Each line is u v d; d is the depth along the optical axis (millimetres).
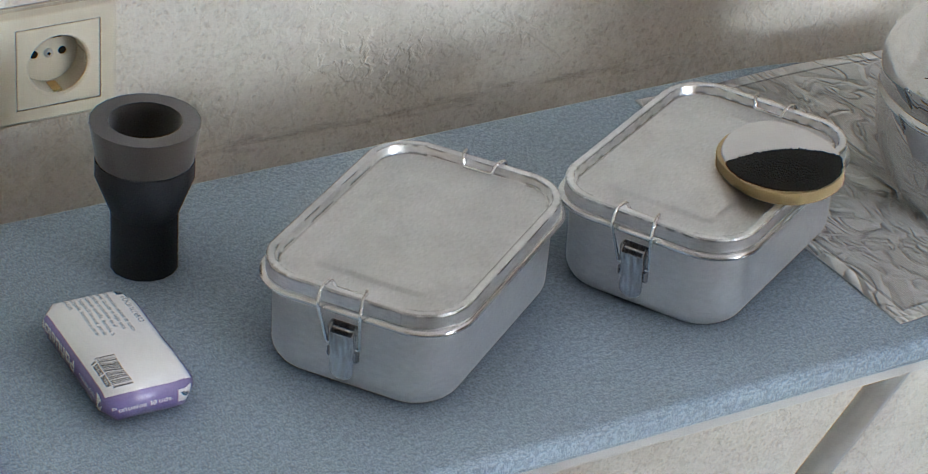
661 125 1701
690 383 1569
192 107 1603
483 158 1777
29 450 1469
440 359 1509
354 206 1590
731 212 1615
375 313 1494
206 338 1573
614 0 1910
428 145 1647
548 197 1612
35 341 1558
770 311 1642
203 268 1638
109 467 1461
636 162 1658
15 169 1728
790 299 1655
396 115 1862
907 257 1706
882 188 1780
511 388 1552
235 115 1794
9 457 1462
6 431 1482
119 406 1483
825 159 1646
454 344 1510
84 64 1709
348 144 1854
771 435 2228
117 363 1503
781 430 2231
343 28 1803
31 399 1509
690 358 1592
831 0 2016
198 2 1735
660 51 1956
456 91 1879
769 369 1588
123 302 1556
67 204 1762
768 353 1602
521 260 1559
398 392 1519
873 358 1613
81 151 1747
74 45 1714
